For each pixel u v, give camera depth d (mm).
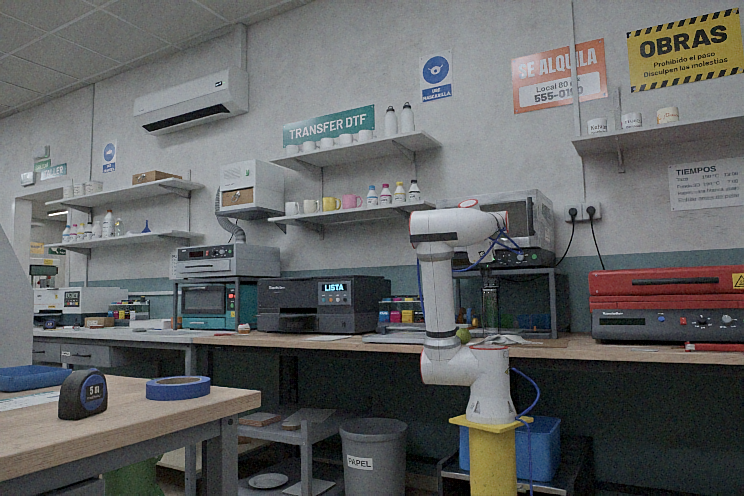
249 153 3513
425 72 2887
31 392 956
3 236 1211
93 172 4410
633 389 2267
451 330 1520
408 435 2786
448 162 2784
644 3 2352
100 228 4047
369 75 3075
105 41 3773
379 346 2011
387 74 3013
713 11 2211
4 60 4013
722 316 1655
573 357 1658
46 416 756
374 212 2753
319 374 3101
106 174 4313
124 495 2309
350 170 3094
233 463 915
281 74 3421
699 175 2195
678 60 2263
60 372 1031
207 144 3725
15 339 1220
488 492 1427
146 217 4010
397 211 2641
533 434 1801
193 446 2546
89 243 3969
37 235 11821
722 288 1678
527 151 2576
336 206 2903
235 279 2870
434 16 2887
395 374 2851
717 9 2204
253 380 3354
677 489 2155
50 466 610
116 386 1014
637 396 2257
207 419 831
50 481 641
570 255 2440
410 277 2848
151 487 2391
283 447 3196
